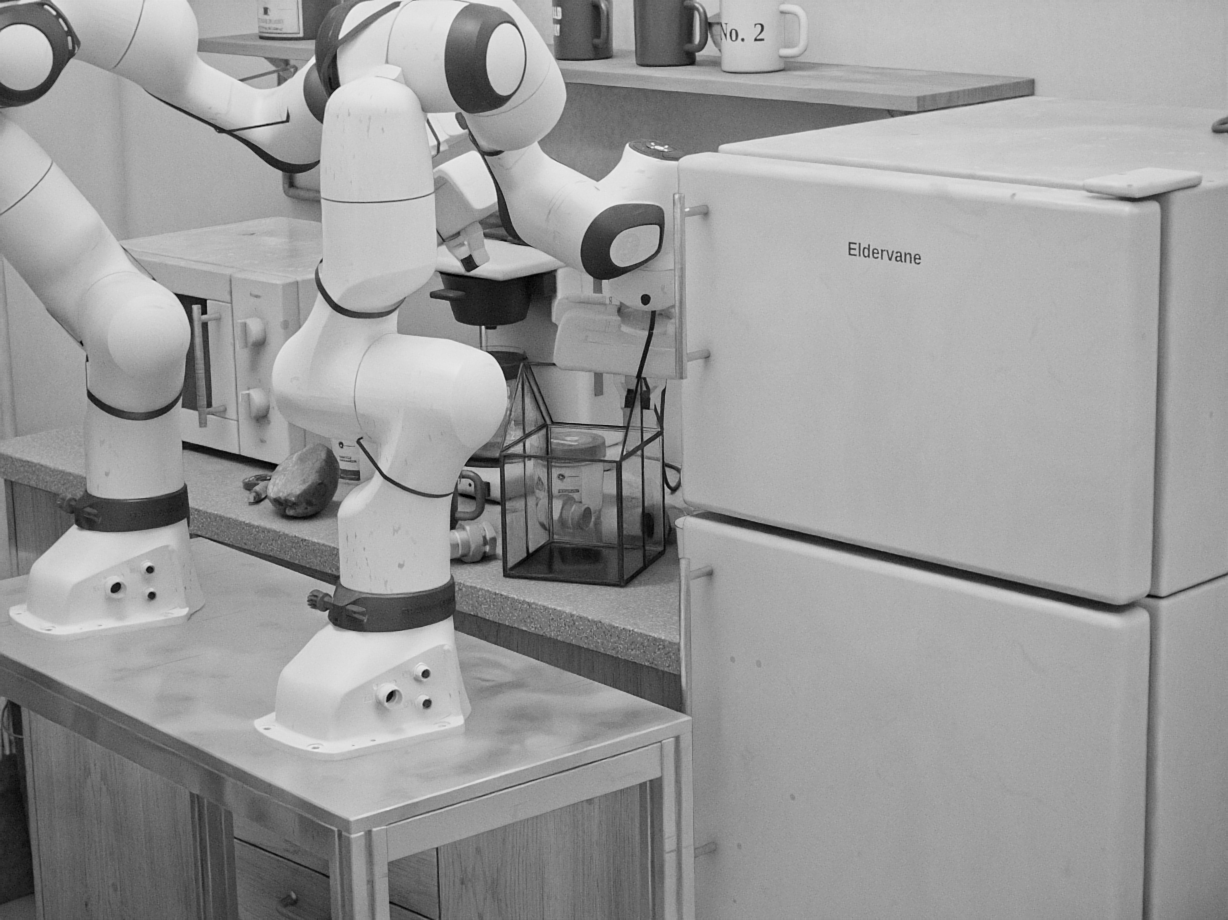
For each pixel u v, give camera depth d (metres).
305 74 3.131
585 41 3.566
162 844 3.871
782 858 2.820
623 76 3.423
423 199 2.634
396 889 3.491
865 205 2.582
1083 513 2.462
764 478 2.741
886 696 2.675
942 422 2.561
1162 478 2.471
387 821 2.531
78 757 3.993
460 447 2.647
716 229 2.727
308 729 2.686
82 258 3.053
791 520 2.725
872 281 2.592
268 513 3.546
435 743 2.696
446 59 2.621
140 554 3.097
